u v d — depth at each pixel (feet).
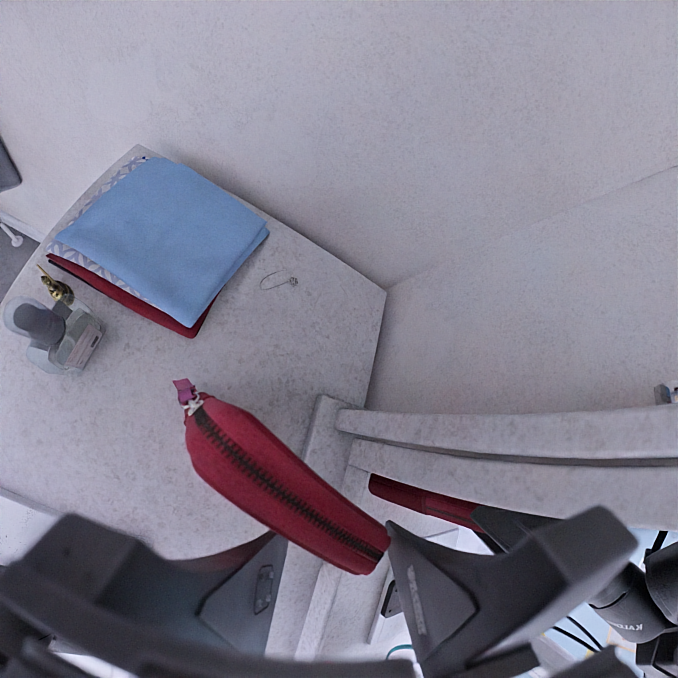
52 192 1.017
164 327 0.660
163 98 0.556
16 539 0.241
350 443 0.919
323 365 0.973
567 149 0.463
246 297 0.841
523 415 0.401
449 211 0.840
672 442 0.170
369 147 0.691
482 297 0.850
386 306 1.355
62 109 0.510
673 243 0.318
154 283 0.592
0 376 0.331
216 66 0.471
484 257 0.907
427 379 0.918
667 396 0.204
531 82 0.357
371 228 1.033
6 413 0.326
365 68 0.458
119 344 0.570
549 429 0.345
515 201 0.698
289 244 0.987
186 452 0.625
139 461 0.537
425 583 0.184
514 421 0.408
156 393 0.612
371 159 0.731
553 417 0.349
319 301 1.021
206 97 0.568
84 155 0.763
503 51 0.320
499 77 0.380
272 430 0.802
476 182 0.693
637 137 0.320
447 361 0.875
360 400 1.045
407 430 0.621
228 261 0.757
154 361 0.626
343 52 0.425
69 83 0.419
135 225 0.593
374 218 0.977
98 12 0.243
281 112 0.618
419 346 1.028
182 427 0.636
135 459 0.532
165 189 0.660
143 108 0.583
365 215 0.974
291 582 0.645
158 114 0.615
